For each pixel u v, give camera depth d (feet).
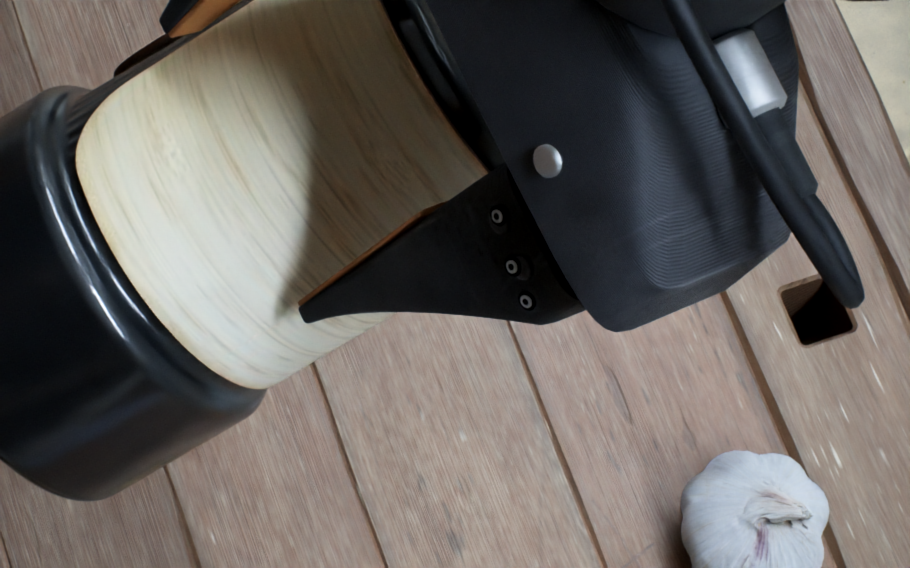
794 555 2.577
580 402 2.763
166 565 2.691
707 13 1.229
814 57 2.924
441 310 1.433
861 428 2.754
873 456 2.742
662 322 2.799
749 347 2.791
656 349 2.787
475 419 2.755
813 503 2.607
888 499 2.724
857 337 2.794
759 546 2.571
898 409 2.763
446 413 2.757
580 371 2.777
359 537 2.704
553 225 1.301
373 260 1.473
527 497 2.722
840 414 2.760
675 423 2.755
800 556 2.579
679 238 1.275
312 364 2.781
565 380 2.773
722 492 2.597
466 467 2.734
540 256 1.345
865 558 2.699
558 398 2.765
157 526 2.707
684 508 2.639
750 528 2.569
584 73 1.256
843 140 2.884
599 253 1.284
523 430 2.751
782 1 1.258
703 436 2.750
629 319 1.302
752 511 2.562
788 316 2.807
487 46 1.301
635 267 1.272
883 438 2.750
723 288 1.365
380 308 1.483
